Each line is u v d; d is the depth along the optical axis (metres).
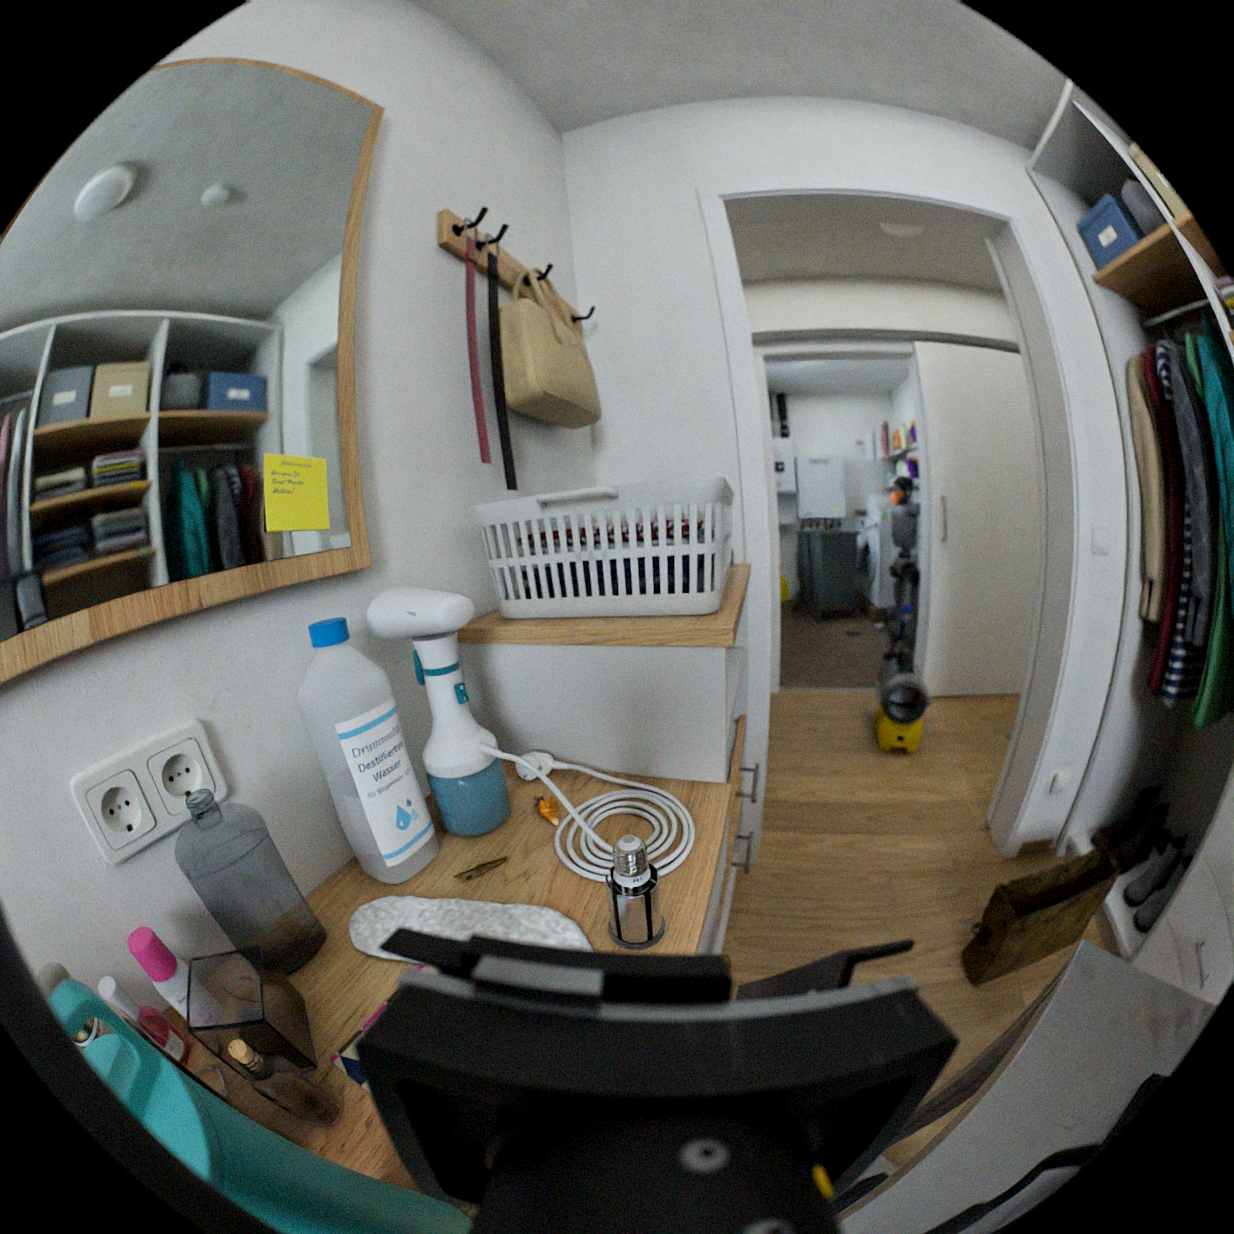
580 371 0.750
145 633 0.230
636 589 0.555
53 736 0.134
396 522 0.513
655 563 0.562
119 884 0.163
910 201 0.597
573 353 0.729
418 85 0.306
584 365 0.774
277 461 0.327
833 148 0.600
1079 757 0.782
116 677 0.201
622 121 0.758
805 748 1.901
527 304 0.615
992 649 1.933
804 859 1.235
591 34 0.353
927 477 1.920
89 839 0.148
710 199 0.787
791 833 1.371
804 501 4.568
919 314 1.641
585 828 0.436
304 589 0.392
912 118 0.412
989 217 0.497
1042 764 0.837
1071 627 0.738
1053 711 0.809
